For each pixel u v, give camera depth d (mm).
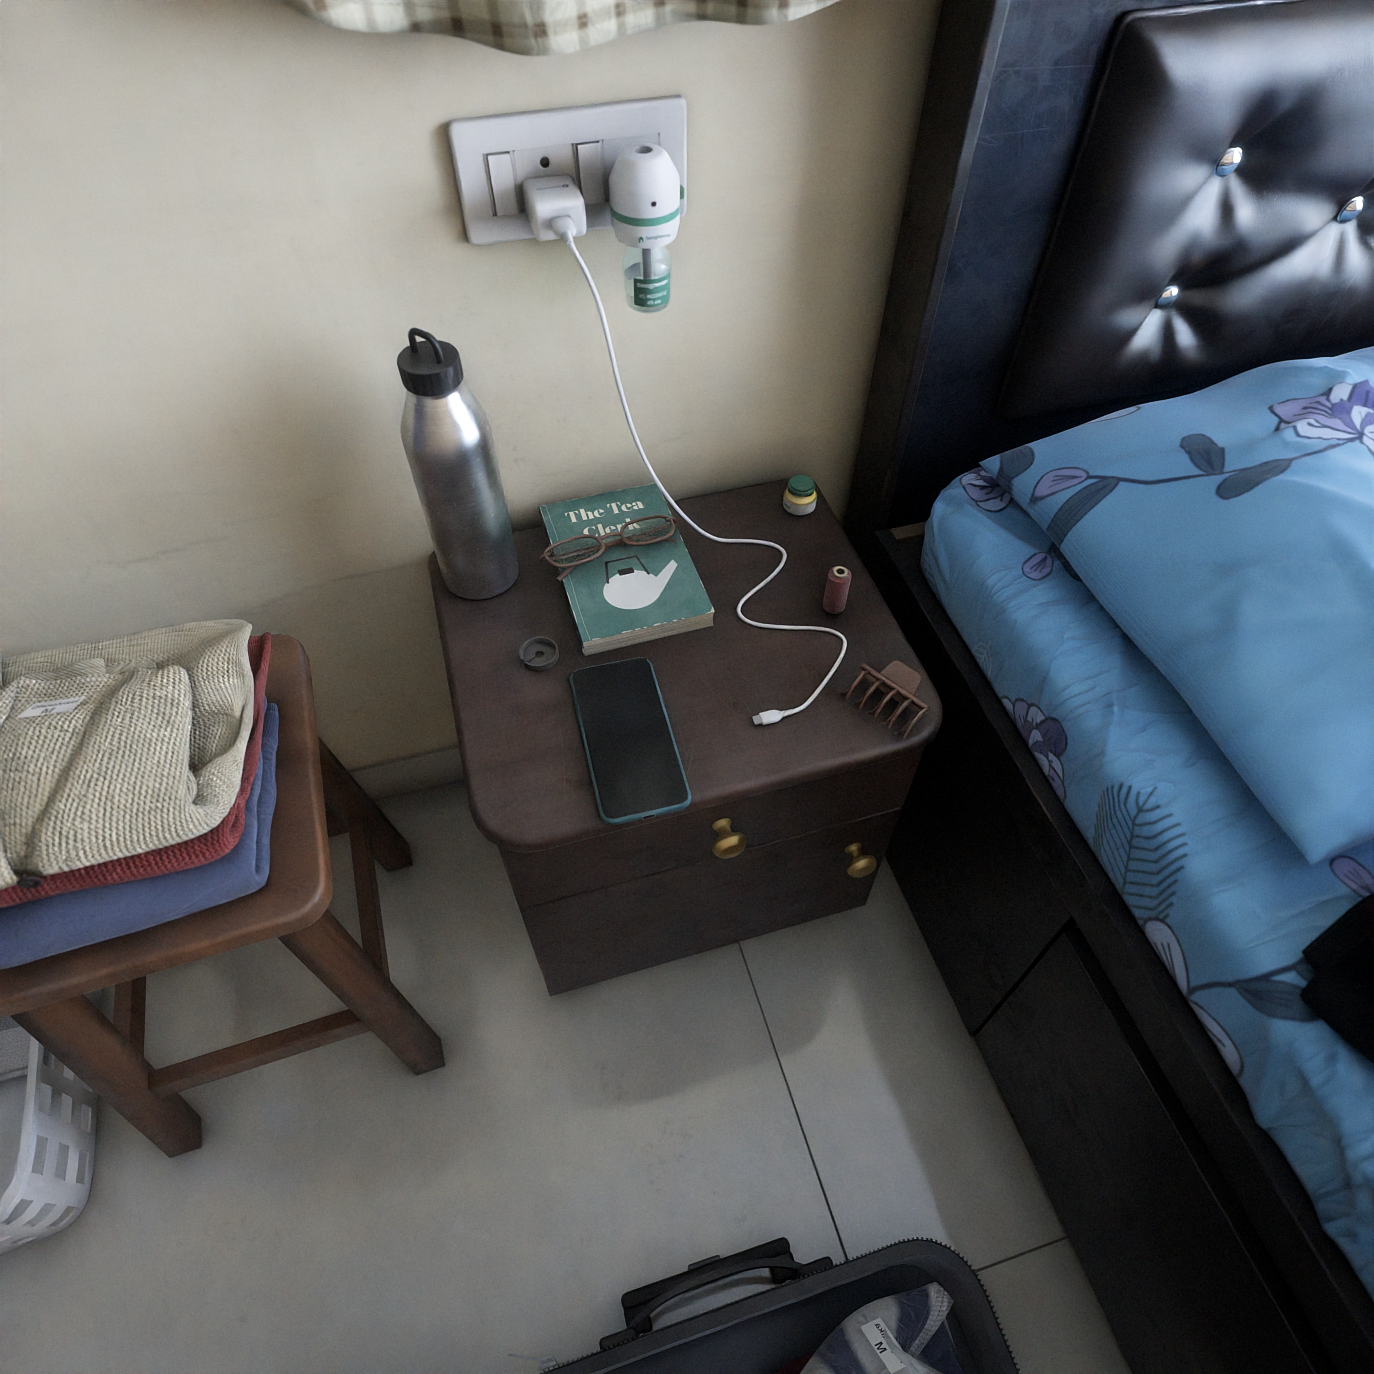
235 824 667
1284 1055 592
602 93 666
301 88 611
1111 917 726
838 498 1065
